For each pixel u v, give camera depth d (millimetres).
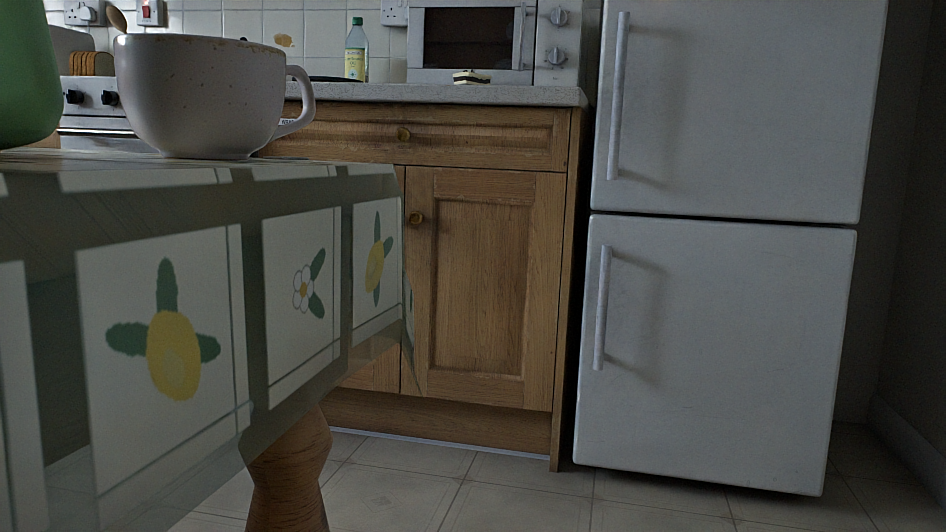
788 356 1451
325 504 1450
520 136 1536
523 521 1415
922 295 1761
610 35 1431
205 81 349
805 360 1444
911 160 1891
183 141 362
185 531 1328
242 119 367
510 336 1614
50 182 194
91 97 1732
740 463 1507
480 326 1625
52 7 2415
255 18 2254
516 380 1625
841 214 1386
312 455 439
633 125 1448
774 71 1373
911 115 1884
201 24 2300
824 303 1419
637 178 1463
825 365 1437
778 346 1452
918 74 1865
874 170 1925
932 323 1694
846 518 1480
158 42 343
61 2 2404
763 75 1378
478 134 1557
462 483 1566
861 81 1341
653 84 1427
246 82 361
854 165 1367
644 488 1578
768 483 1501
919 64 1861
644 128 1444
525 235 1574
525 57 1704
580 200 1741
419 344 1665
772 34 1363
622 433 1556
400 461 1664
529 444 1711
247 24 2263
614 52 1434
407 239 1631
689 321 1485
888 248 1947
